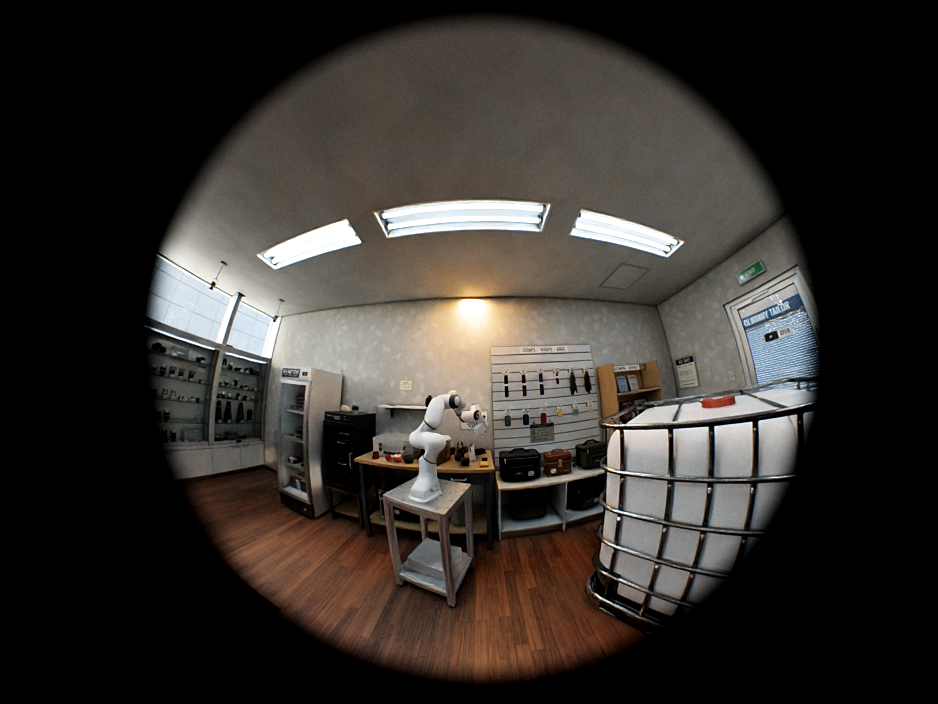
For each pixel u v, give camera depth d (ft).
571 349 6.642
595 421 5.871
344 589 1.444
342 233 3.852
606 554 1.692
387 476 5.142
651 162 1.823
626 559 1.385
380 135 1.726
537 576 2.313
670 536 1.079
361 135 1.628
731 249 2.844
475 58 0.813
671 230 3.196
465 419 5.008
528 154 2.279
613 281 5.945
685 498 1.152
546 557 2.865
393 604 1.460
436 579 2.042
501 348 6.624
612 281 5.952
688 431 1.474
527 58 0.779
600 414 6.016
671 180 1.980
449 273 5.769
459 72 0.995
